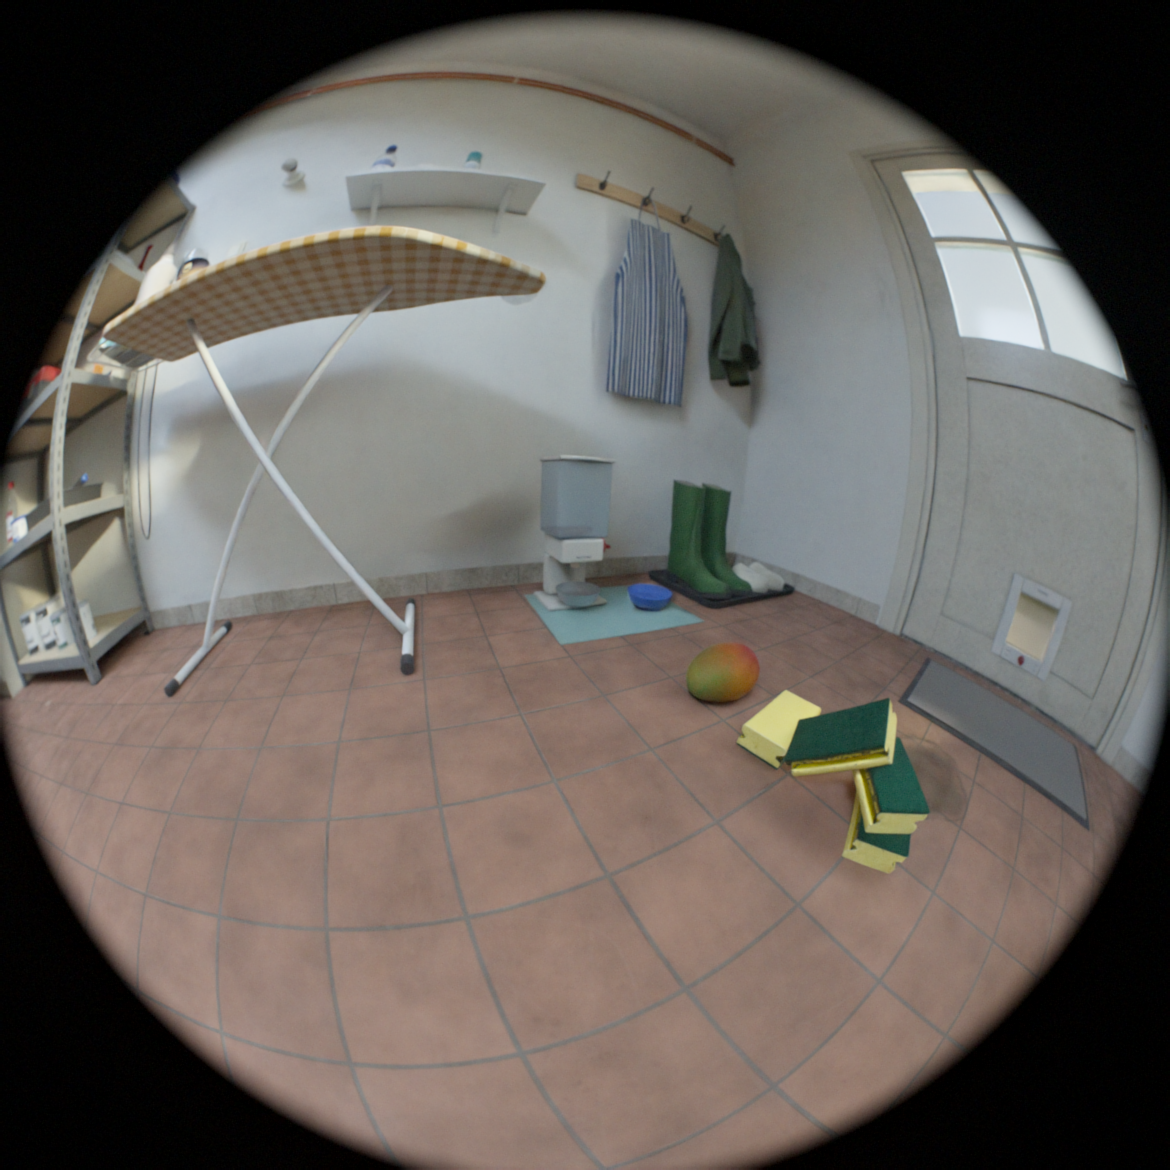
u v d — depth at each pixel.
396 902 0.220
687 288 0.988
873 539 0.931
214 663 0.514
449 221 0.584
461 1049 0.091
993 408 0.387
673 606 1.021
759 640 0.824
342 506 0.838
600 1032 0.122
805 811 0.337
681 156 0.627
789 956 0.164
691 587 1.141
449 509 0.987
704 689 0.543
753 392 1.279
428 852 0.287
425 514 0.960
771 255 0.879
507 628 0.835
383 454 0.842
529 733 0.495
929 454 0.655
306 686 0.523
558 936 0.216
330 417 0.728
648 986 0.164
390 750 0.423
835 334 0.820
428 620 0.850
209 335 0.315
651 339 0.977
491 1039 0.107
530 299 0.822
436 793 0.368
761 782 0.397
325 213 0.370
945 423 0.571
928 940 0.100
